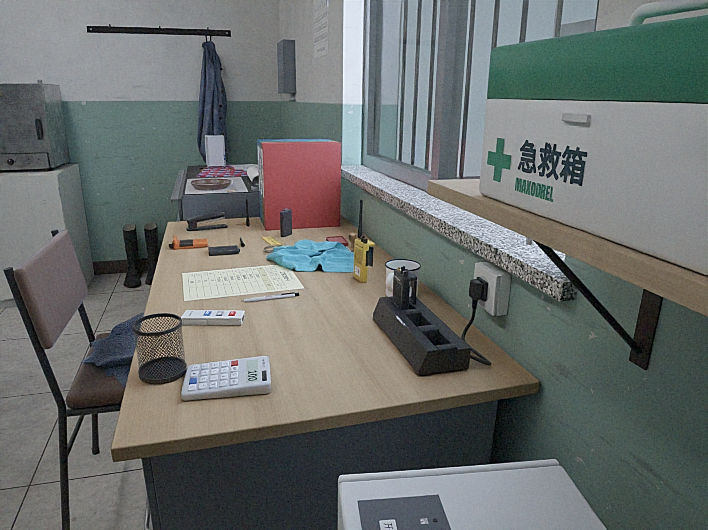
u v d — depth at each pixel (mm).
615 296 712
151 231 3417
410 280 1036
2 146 2795
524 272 872
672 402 629
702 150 288
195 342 1000
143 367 892
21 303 1187
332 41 2104
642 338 665
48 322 1239
